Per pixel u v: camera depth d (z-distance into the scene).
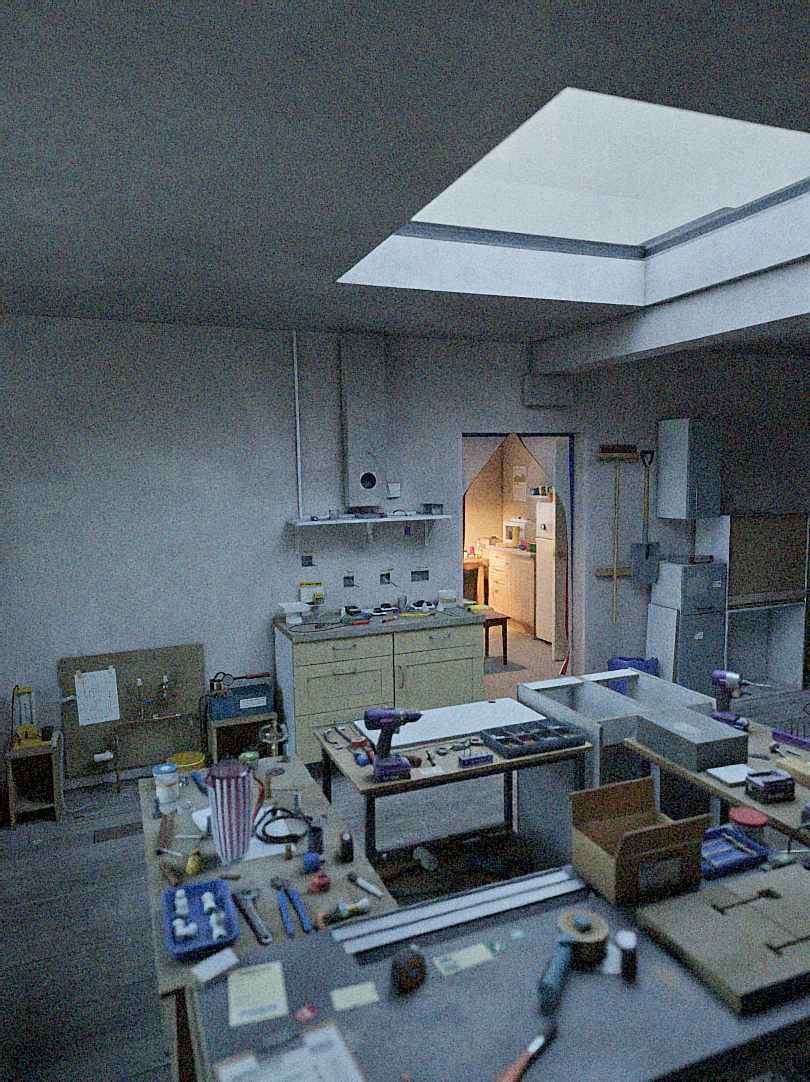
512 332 4.547
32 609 3.975
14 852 3.560
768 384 5.798
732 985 1.407
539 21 1.375
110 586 4.111
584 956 1.515
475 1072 1.262
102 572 4.088
